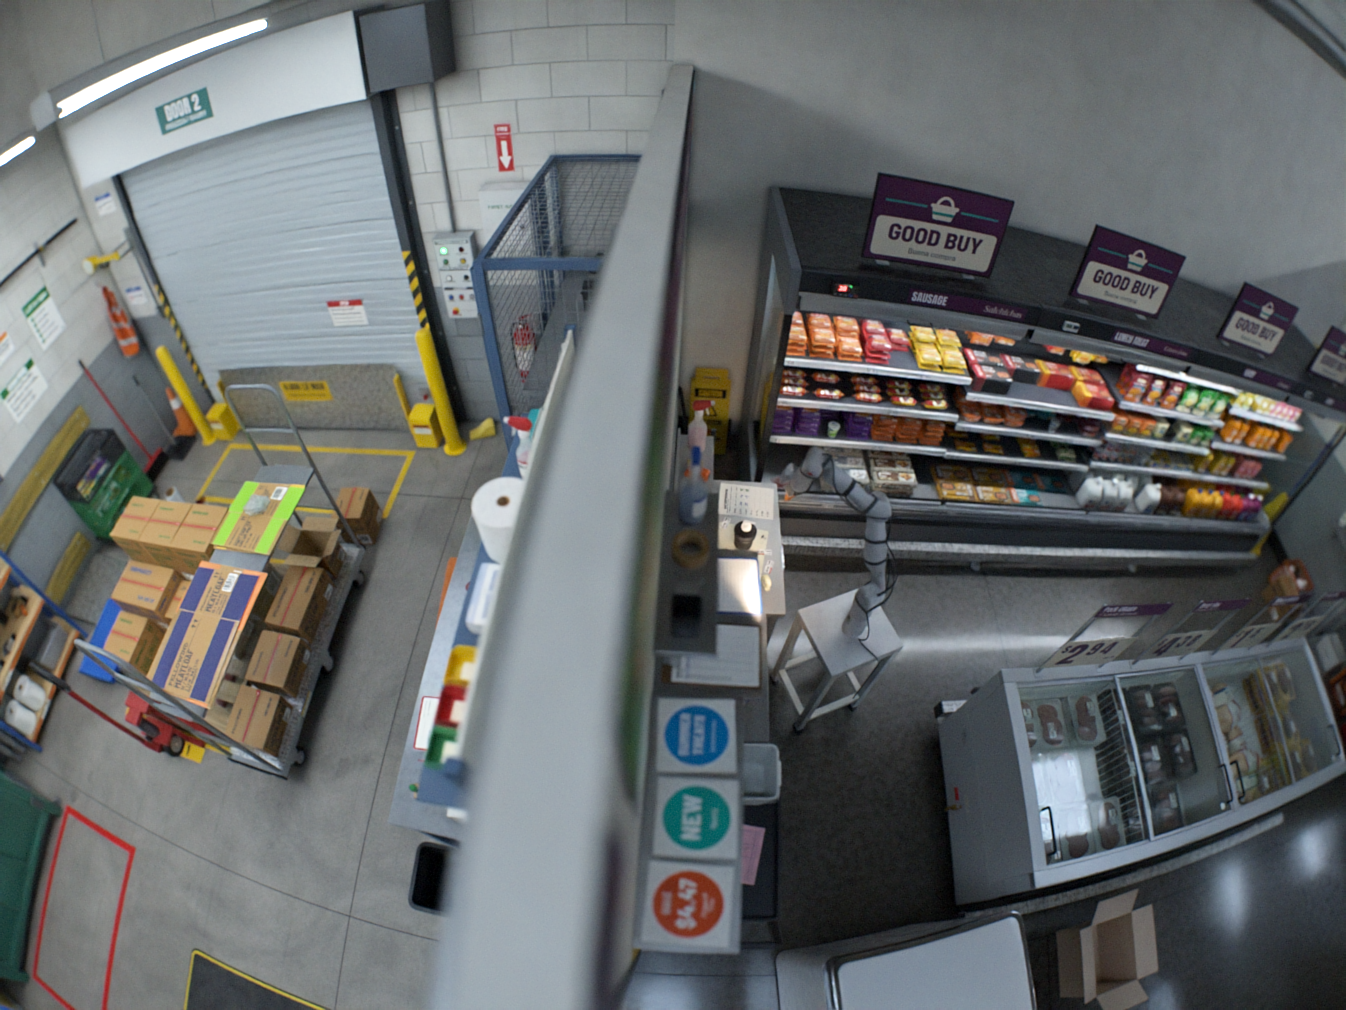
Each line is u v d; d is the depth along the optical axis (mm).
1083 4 1876
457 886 525
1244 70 1738
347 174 2967
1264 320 2180
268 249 3317
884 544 2199
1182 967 1758
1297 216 2273
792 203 2869
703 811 1446
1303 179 2053
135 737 2302
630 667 533
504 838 407
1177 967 1770
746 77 2582
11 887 1494
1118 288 2303
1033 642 3330
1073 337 2406
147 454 4005
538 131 2864
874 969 1455
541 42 2470
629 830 879
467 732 1124
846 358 3144
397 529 3856
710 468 2679
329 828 2522
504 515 1767
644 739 1262
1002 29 2130
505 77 2616
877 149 2801
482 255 2101
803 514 3559
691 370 4094
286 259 3388
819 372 3408
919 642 3365
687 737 1587
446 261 3401
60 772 2321
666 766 1532
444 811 1894
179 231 3134
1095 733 2108
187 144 2390
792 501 3509
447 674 1608
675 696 1673
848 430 3468
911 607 3529
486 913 365
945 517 3530
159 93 2094
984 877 2062
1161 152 2372
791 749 2953
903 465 3616
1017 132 2557
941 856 2510
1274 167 2106
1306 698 2097
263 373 4058
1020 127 2530
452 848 1918
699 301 3673
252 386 2457
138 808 2340
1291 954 1474
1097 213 2803
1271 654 2219
